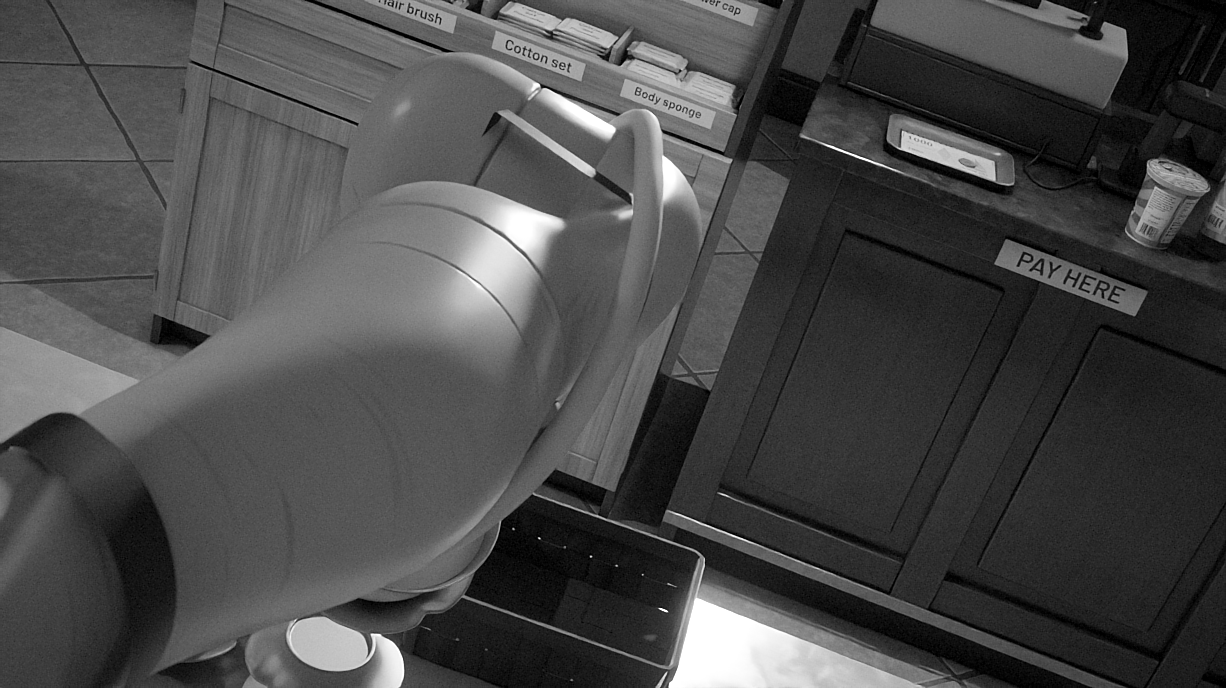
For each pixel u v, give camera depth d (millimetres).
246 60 2623
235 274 2830
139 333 2972
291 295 335
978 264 2449
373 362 319
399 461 317
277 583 303
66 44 3840
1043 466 2569
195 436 284
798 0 2604
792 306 2556
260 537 294
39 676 257
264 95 2645
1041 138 2534
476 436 336
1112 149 2691
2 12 3885
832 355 2565
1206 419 2465
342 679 1055
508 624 1169
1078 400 2501
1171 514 2555
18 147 3393
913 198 2406
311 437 302
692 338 3521
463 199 389
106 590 267
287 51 2603
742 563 2854
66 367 1371
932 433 2588
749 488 2735
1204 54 3924
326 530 306
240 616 302
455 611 1172
